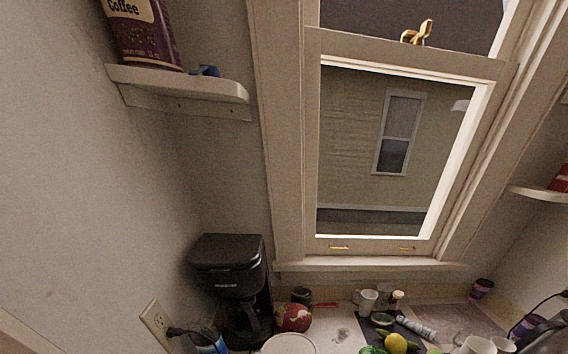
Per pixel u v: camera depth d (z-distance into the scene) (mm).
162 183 477
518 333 838
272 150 563
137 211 391
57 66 265
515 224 843
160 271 448
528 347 709
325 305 947
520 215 818
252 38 426
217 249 543
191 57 449
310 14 476
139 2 313
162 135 490
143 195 410
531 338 648
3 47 214
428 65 527
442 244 875
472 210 759
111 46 355
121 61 376
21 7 231
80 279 277
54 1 267
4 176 208
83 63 301
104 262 314
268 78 472
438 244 883
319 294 959
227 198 644
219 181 610
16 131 220
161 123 489
